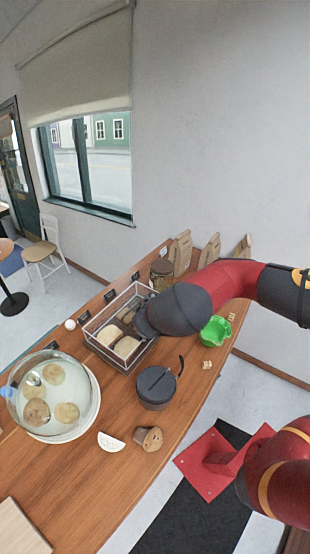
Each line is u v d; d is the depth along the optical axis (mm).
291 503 139
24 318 1956
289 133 643
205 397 624
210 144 888
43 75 1081
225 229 1130
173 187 1169
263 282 303
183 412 587
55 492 375
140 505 843
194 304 305
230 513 768
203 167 988
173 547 634
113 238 1794
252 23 415
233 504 811
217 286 337
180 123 899
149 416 578
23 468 410
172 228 1358
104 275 2258
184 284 330
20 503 330
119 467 453
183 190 1143
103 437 507
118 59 784
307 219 808
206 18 476
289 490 154
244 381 1504
